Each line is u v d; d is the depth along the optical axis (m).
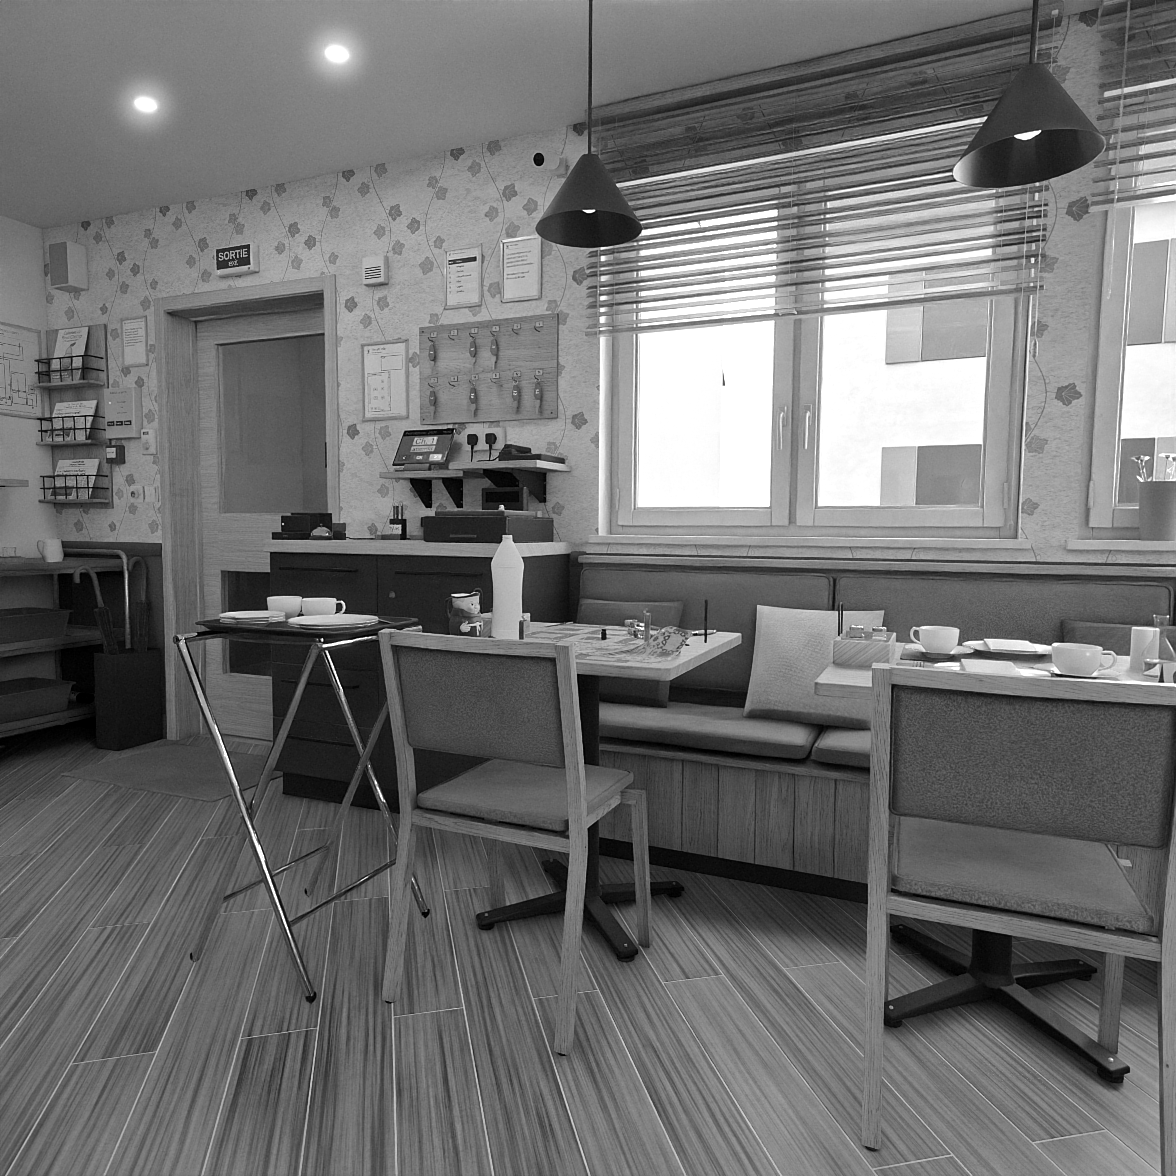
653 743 2.603
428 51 2.635
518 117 3.044
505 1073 1.632
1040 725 1.321
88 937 2.167
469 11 2.432
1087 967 1.991
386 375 3.488
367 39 2.576
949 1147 1.457
